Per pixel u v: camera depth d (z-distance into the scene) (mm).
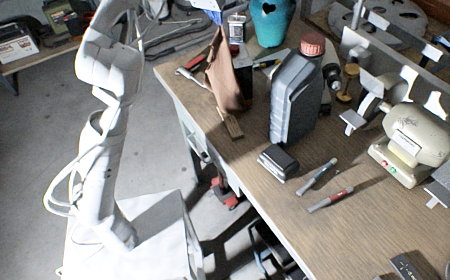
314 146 1067
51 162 2202
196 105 1207
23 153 2262
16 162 2218
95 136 671
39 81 2716
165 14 3146
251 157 1054
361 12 1167
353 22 1200
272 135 1042
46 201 783
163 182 2061
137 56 600
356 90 1211
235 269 1716
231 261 1742
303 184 984
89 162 716
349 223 903
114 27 3140
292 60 853
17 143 2320
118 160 751
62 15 2611
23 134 2368
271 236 1680
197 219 1898
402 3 1469
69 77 2727
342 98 1161
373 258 843
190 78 1290
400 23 1359
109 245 1034
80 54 577
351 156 1036
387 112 961
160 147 2231
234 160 1050
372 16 1207
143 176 2096
